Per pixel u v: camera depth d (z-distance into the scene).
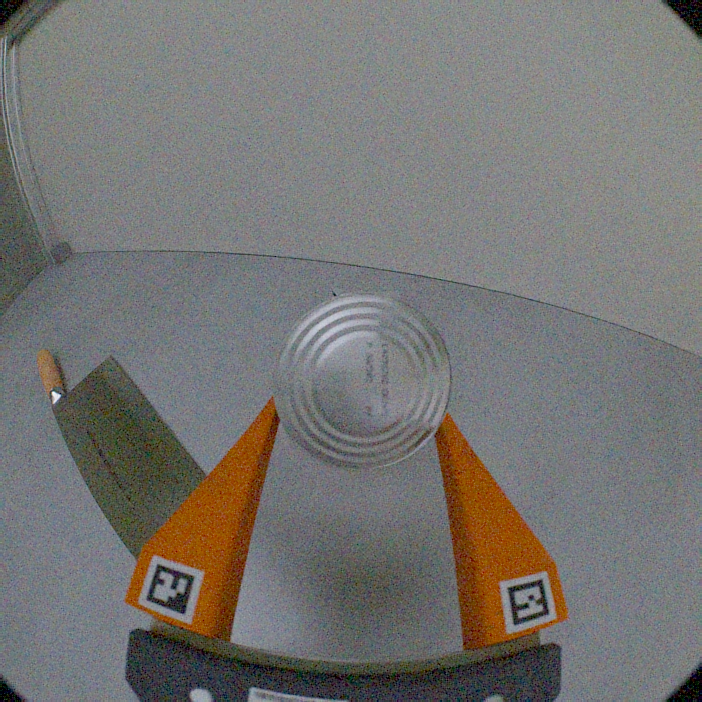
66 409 0.240
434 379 0.128
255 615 0.159
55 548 0.151
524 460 0.247
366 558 0.195
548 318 0.382
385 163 0.311
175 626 0.054
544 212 0.304
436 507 0.222
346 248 0.412
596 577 0.158
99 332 0.332
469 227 0.350
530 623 0.051
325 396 0.125
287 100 0.265
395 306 0.124
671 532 0.160
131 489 0.207
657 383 0.308
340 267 0.426
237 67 0.230
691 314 0.307
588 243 0.312
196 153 0.323
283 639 0.148
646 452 0.237
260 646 0.142
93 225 0.427
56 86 0.187
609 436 0.257
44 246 0.427
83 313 0.356
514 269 0.378
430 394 0.128
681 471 0.208
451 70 0.209
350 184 0.340
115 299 0.376
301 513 0.217
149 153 0.320
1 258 0.500
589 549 0.179
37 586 0.114
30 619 0.081
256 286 0.393
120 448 0.228
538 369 0.320
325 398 0.125
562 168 0.254
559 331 0.366
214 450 0.246
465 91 0.224
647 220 0.247
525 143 0.249
